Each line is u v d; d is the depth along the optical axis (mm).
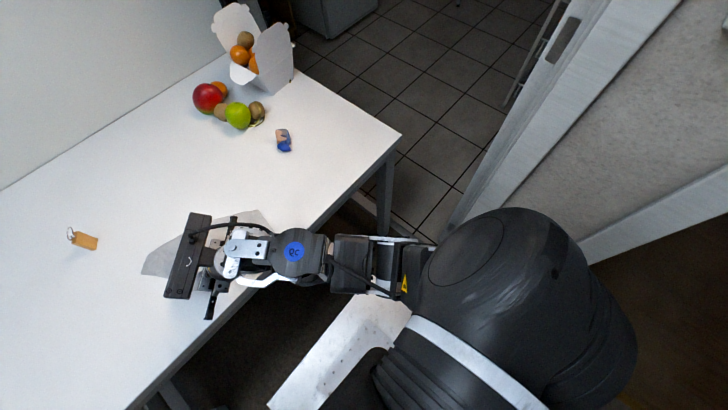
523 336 134
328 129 791
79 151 773
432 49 2126
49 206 696
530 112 520
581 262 147
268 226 659
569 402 151
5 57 603
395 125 1793
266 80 794
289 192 701
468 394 126
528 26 2232
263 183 714
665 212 424
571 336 135
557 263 137
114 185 720
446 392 130
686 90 324
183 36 833
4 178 711
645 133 382
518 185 587
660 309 1270
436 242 1434
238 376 1183
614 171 446
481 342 136
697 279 1326
